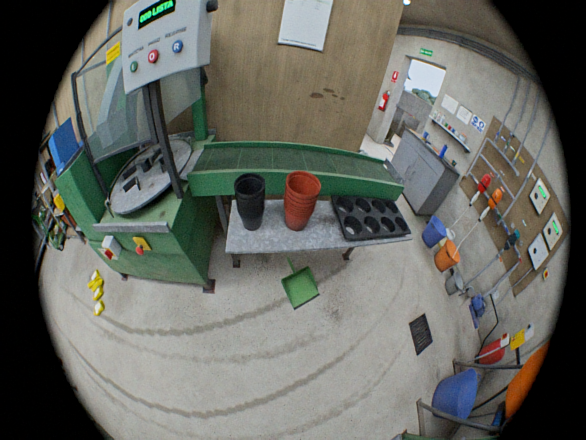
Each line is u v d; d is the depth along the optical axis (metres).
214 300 0.922
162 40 0.118
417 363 0.805
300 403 0.639
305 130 1.085
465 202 1.400
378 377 0.763
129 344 0.468
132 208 0.386
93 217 0.288
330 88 0.877
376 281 1.244
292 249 0.570
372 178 0.789
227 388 0.609
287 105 0.931
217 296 0.944
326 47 0.668
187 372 0.580
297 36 0.598
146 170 0.515
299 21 0.525
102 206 0.358
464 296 1.243
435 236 1.493
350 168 0.796
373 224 0.708
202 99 0.677
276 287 1.082
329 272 1.229
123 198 0.396
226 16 0.411
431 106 3.906
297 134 1.099
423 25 1.042
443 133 1.620
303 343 0.884
